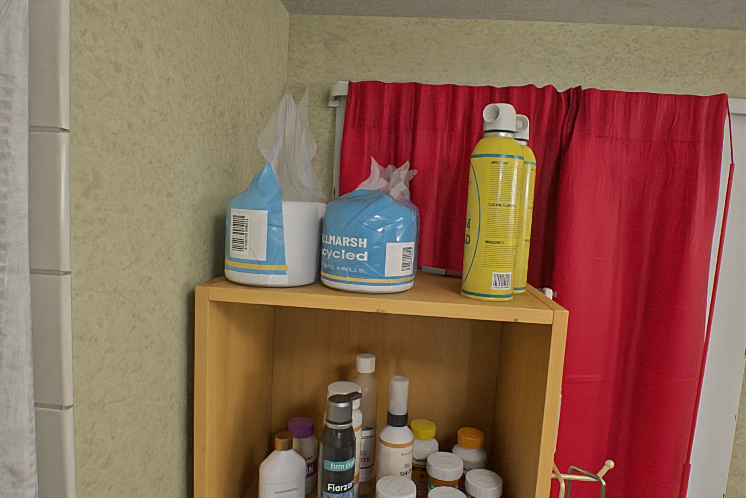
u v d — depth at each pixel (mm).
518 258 606
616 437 904
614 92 820
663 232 848
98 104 391
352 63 930
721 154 807
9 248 296
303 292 545
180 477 582
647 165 848
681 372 840
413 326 810
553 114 841
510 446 680
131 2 425
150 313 493
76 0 356
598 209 825
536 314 521
